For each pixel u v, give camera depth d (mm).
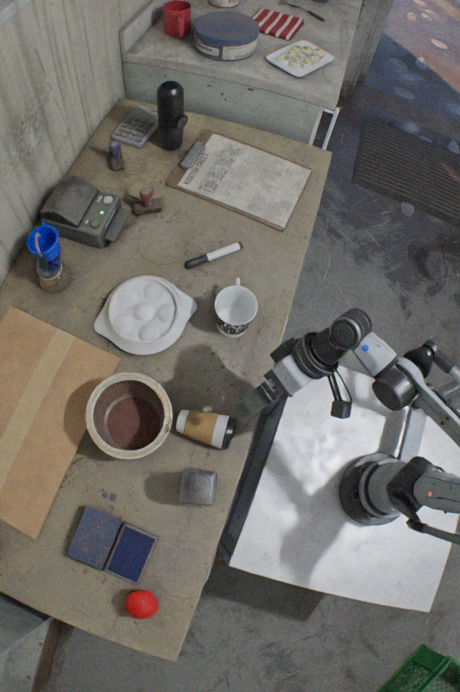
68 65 865
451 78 2565
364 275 1905
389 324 1834
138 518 823
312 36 1163
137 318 934
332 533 891
